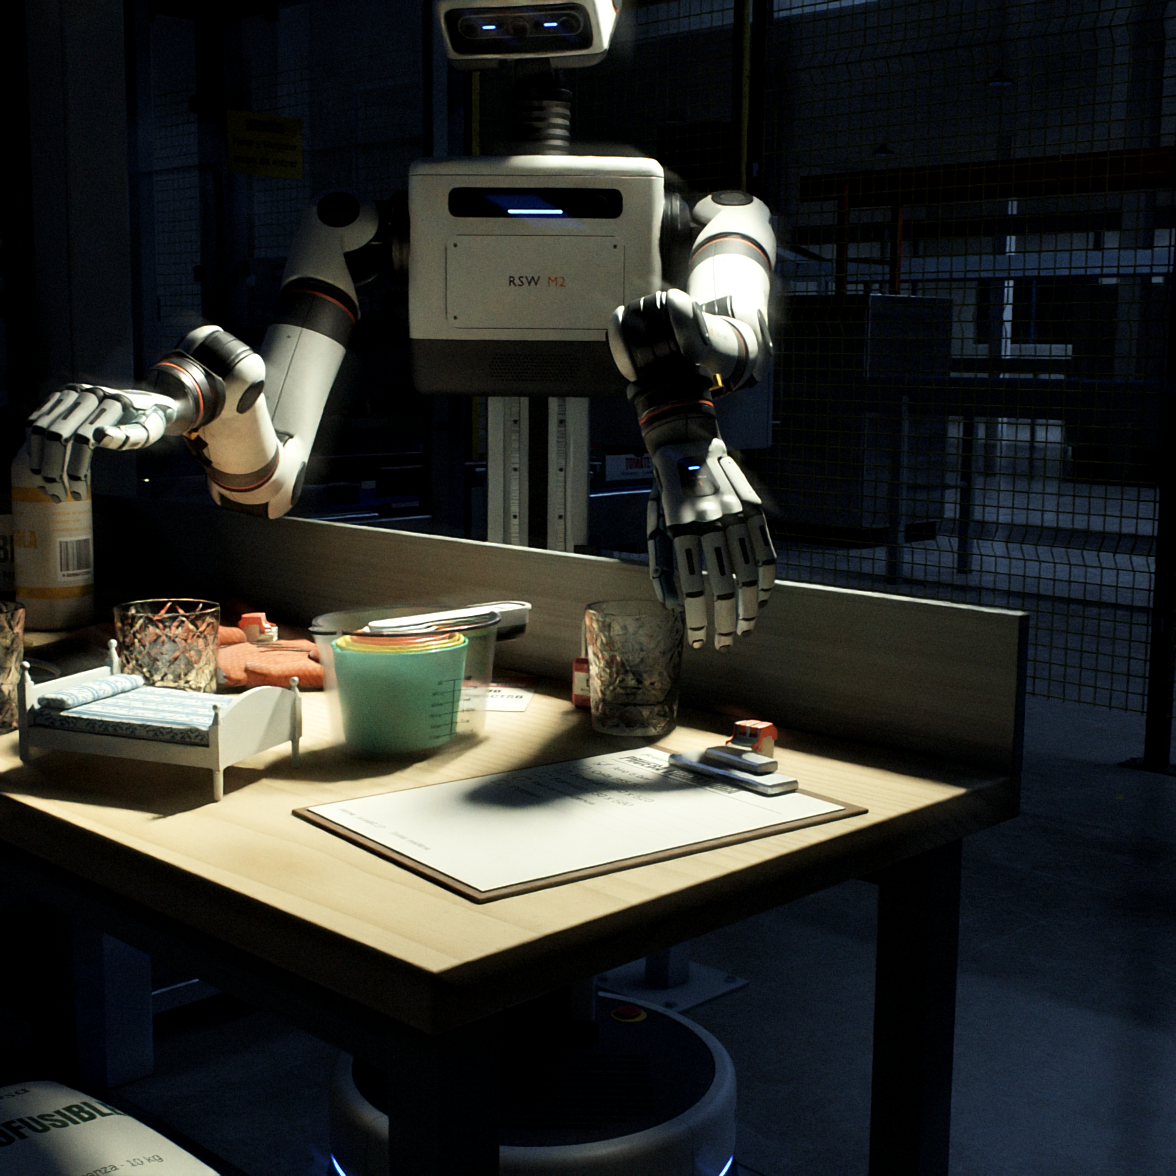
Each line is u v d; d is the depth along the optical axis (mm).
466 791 1154
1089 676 6069
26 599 1803
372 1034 939
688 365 1301
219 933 969
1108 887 3674
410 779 1201
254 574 1903
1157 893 3636
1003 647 1223
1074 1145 2477
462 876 969
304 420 1785
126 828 1073
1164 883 3705
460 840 1039
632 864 1000
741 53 5515
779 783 1154
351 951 878
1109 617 7428
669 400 1295
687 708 1447
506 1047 2181
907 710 1288
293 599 1853
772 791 1148
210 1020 2908
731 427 2816
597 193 1849
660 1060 2145
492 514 2105
